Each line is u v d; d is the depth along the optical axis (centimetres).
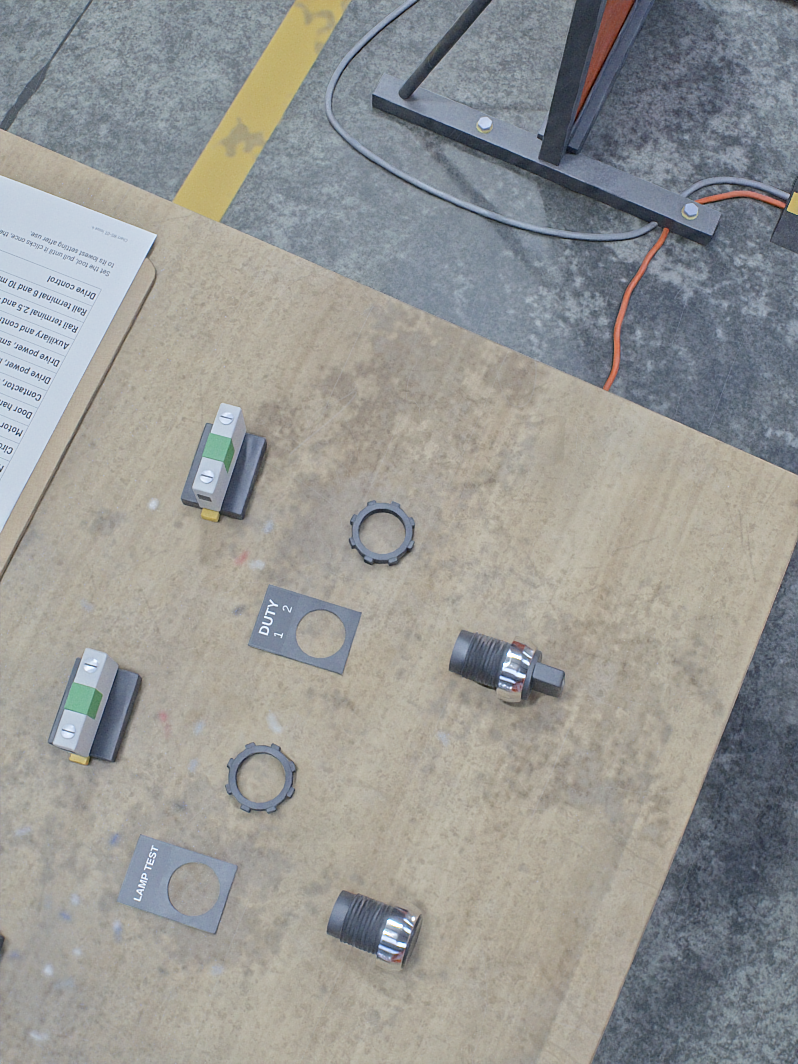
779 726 146.0
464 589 57.0
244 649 55.9
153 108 168.3
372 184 165.7
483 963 52.3
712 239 164.7
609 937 52.7
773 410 157.8
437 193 164.7
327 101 168.3
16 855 53.0
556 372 60.3
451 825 53.9
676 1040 135.6
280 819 53.8
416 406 59.6
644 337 160.2
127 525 57.4
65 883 52.8
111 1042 51.0
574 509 58.3
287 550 57.3
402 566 57.2
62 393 58.8
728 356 159.8
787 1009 136.8
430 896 53.0
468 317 160.4
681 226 162.6
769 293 162.6
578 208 165.5
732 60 173.2
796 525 58.3
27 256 60.8
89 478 58.1
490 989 52.0
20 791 53.8
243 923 52.5
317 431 59.0
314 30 172.6
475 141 165.9
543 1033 51.5
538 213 165.1
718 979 137.6
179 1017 51.3
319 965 52.1
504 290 161.6
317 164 166.4
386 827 53.8
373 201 164.9
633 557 57.7
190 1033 51.2
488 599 56.9
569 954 52.5
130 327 60.4
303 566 57.1
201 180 165.1
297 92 169.6
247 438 57.9
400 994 51.8
